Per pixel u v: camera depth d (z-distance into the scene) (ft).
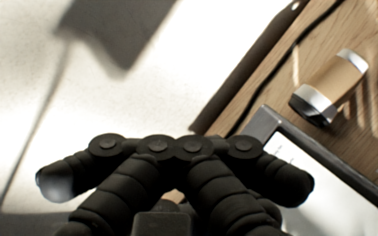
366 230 1.809
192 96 2.332
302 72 2.226
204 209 0.505
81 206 0.490
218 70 2.333
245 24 2.252
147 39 1.951
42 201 2.143
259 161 0.557
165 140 0.585
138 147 0.573
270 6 2.283
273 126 2.193
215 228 0.486
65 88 1.851
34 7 1.582
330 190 1.943
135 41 1.920
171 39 2.029
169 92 2.217
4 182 1.947
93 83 1.919
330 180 1.956
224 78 2.397
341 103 1.944
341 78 1.918
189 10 1.993
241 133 2.076
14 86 1.713
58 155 2.036
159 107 2.237
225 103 2.526
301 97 1.950
